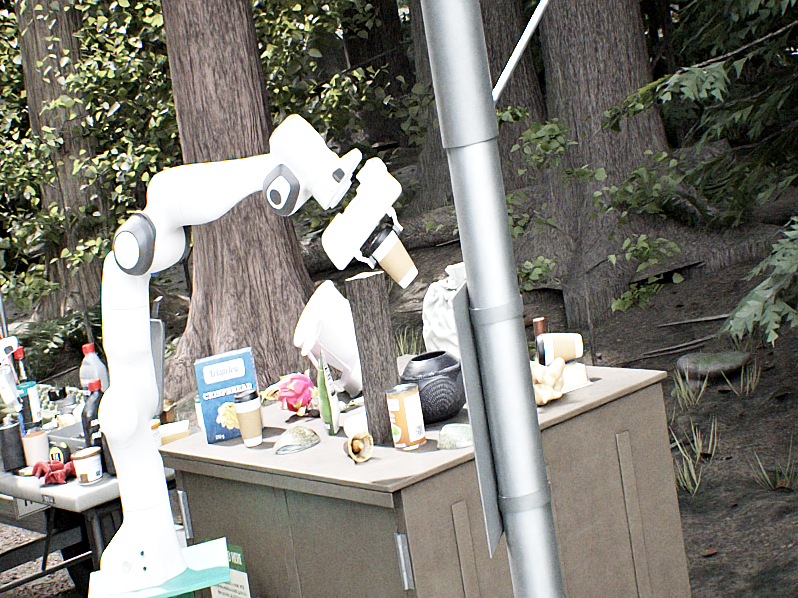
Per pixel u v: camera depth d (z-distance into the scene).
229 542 5.418
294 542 5.132
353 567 4.919
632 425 5.035
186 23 11.302
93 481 6.485
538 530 2.045
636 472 5.043
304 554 5.102
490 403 2.040
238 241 11.383
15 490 6.751
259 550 5.290
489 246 2.014
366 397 5.031
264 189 4.755
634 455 5.039
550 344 5.164
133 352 5.012
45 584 9.049
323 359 5.235
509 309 2.021
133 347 5.005
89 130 14.340
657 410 5.076
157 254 4.917
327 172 4.686
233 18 11.324
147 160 13.331
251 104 11.381
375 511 4.789
